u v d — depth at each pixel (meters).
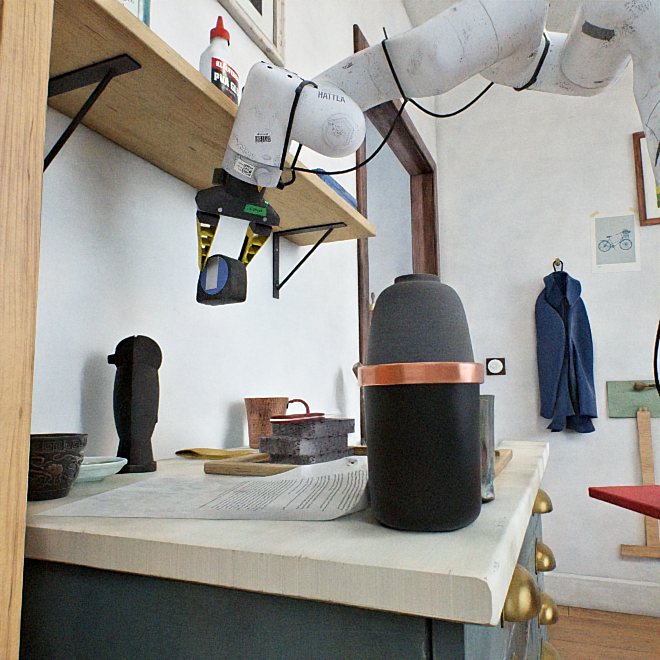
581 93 0.723
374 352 0.698
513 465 0.704
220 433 0.989
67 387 0.690
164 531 0.372
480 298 2.835
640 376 2.511
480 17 0.632
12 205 0.324
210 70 0.765
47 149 0.683
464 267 2.885
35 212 0.339
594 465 2.548
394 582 0.293
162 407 0.851
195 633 0.361
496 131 2.893
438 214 2.951
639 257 2.563
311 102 0.636
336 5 1.675
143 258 0.831
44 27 0.352
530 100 2.840
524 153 2.824
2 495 0.308
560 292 2.583
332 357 1.487
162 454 0.845
